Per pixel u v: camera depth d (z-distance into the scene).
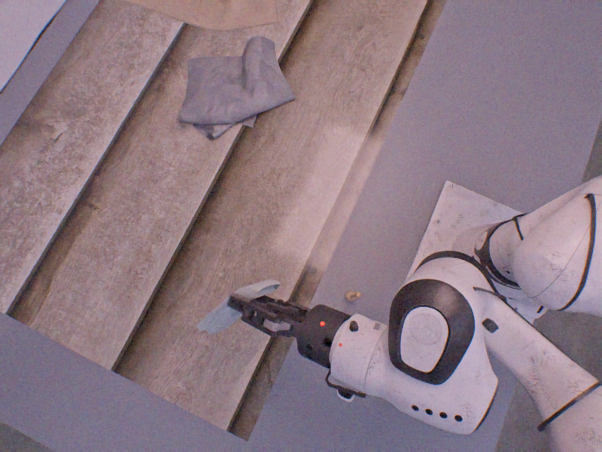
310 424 0.740
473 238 0.747
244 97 0.842
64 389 0.752
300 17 0.934
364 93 0.890
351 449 0.731
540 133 0.873
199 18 0.931
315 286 0.794
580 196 0.473
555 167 0.855
